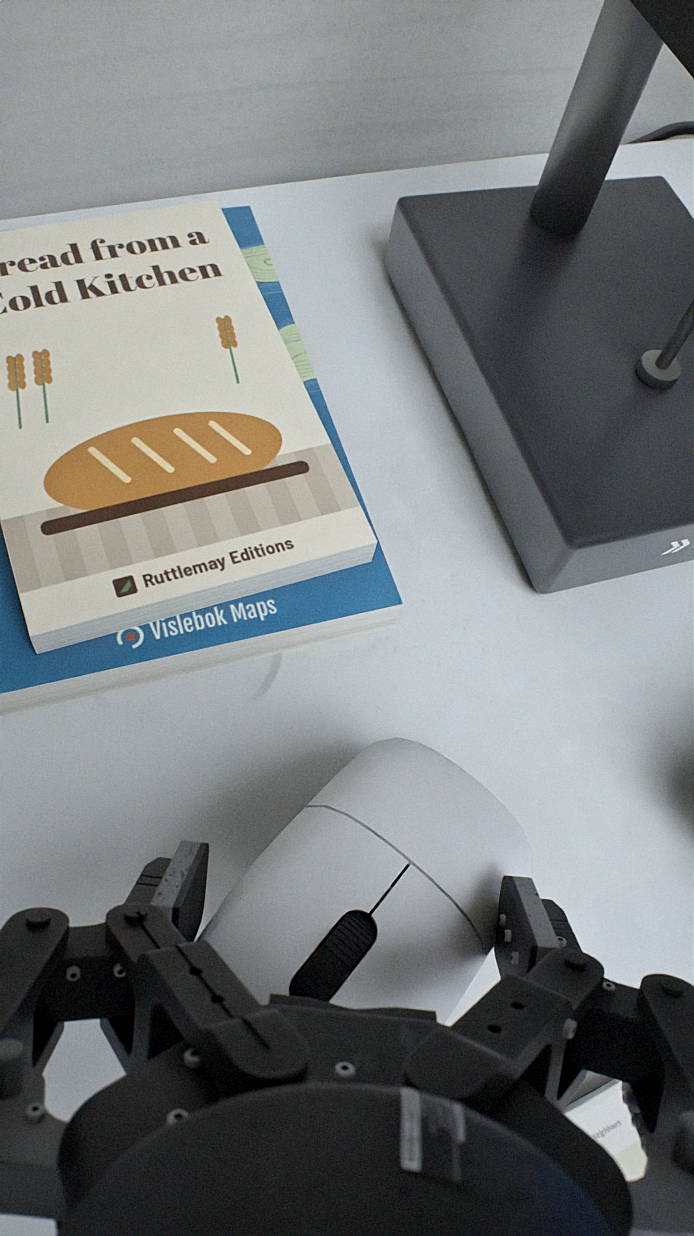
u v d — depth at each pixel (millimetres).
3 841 286
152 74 434
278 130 487
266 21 431
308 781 310
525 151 563
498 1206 85
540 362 362
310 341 411
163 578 304
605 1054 171
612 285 392
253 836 298
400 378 408
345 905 206
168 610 308
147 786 301
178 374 348
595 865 310
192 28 421
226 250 386
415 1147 89
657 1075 167
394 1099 96
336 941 197
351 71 471
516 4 470
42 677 295
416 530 368
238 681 325
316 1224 79
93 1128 121
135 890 198
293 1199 82
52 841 288
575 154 370
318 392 372
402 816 226
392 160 533
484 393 360
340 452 358
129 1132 121
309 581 327
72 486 316
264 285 398
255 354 359
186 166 486
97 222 384
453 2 457
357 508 329
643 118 574
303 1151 88
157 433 333
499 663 343
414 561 360
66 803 295
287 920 202
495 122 535
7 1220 238
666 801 325
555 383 357
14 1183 121
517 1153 95
